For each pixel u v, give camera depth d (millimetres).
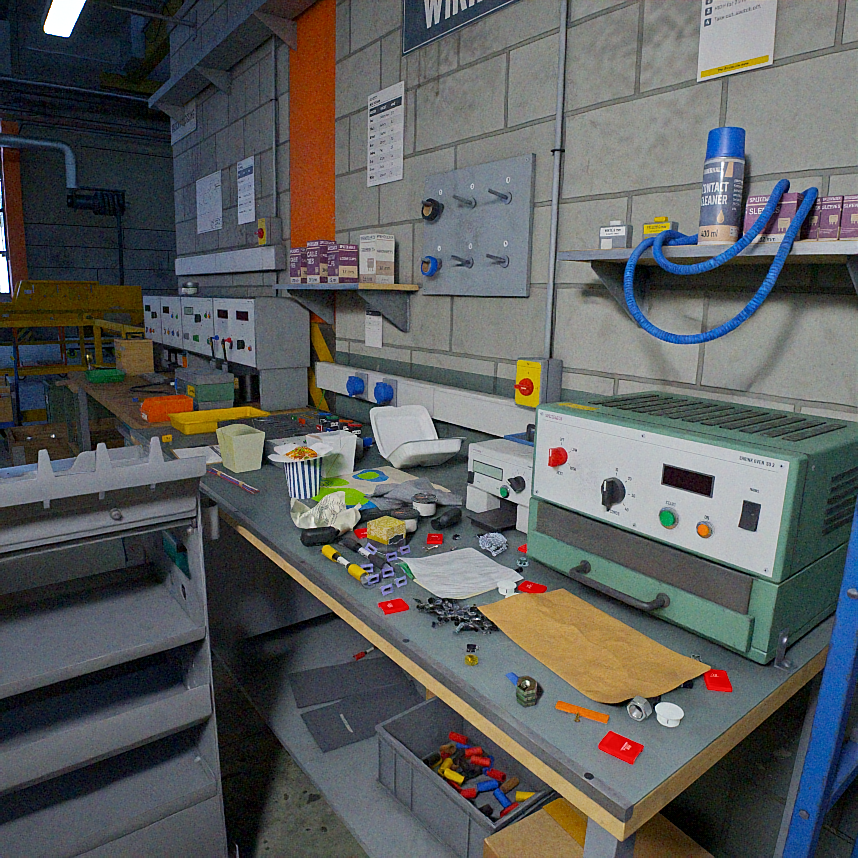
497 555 1151
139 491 1013
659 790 604
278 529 1252
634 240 1340
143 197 18445
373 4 1995
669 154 1250
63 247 17403
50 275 17334
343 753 1626
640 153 1302
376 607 947
